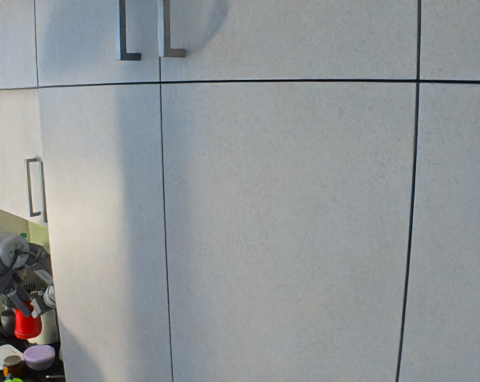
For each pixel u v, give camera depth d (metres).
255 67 0.649
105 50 0.863
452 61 0.482
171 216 0.807
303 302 0.655
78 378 1.130
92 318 1.035
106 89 0.877
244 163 0.687
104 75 0.875
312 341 0.654
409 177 0.533
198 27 0.706
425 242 0.531
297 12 0.594
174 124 0.770
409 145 0.527
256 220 0.688
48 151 1.052
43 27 0.998
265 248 0.685
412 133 0.523
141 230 0.868
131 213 0.880
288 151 0.635
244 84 0.666
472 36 0.465
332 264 0.616
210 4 0.684
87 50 0.900
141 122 0.823
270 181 0.662
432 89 0.501
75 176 0.990
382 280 0.572
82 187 0.978
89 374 1.089
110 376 1.026
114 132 0.879
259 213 0.683
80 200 0.991
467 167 0.489
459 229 0.503
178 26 0.733
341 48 0.563
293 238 0.650
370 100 0.549
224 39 0.677
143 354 0.927
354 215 0.585
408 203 0.538
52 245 1.105
